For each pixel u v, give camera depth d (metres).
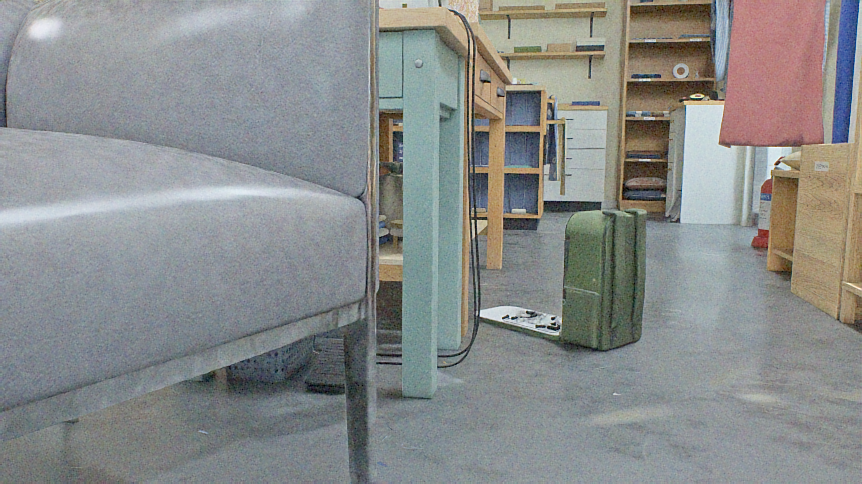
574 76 6.192
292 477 1.016
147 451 1.099
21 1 1.069
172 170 0.637
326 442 1.140
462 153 1.656
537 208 4.457
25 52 0.924
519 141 4.426
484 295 2.338
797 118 3.136
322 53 0.788
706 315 2.071
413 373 1.346
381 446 1.127
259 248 0.670
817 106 3.086
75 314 0.507
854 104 2.130
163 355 0.586
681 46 5.921
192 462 1.061
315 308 0.757
